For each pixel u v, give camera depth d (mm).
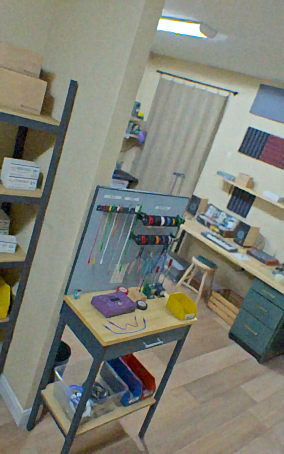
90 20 1720
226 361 3379
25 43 1934
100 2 1670
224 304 4381
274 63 3267
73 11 1819
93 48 1701
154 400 2225
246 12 2163
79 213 1762
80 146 1763
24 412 2101
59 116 1895
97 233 1752
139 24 1498
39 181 2028
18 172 1832
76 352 2831
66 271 1838
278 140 4124
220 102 4562
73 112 1807
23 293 2132
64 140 1860
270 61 3245
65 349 2449
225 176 4397
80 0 1779
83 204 1740
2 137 2072
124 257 1998
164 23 3026
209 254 4757
